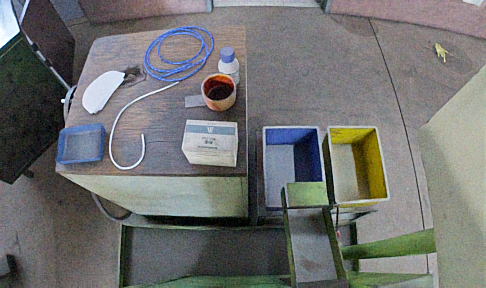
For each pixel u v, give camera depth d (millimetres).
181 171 580
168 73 685
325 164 1135
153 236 1089
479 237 243
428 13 1857
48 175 1461
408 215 1362
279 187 1134
